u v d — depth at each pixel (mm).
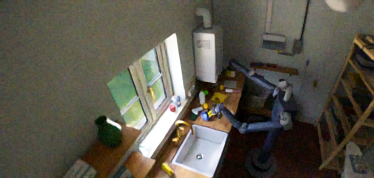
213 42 1839
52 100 645
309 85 2382
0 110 445
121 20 929
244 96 3151
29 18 482
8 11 406
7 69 450
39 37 539
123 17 937
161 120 1850
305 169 2115
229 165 2425
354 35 1615
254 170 2244
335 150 1737
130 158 1228
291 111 1416
